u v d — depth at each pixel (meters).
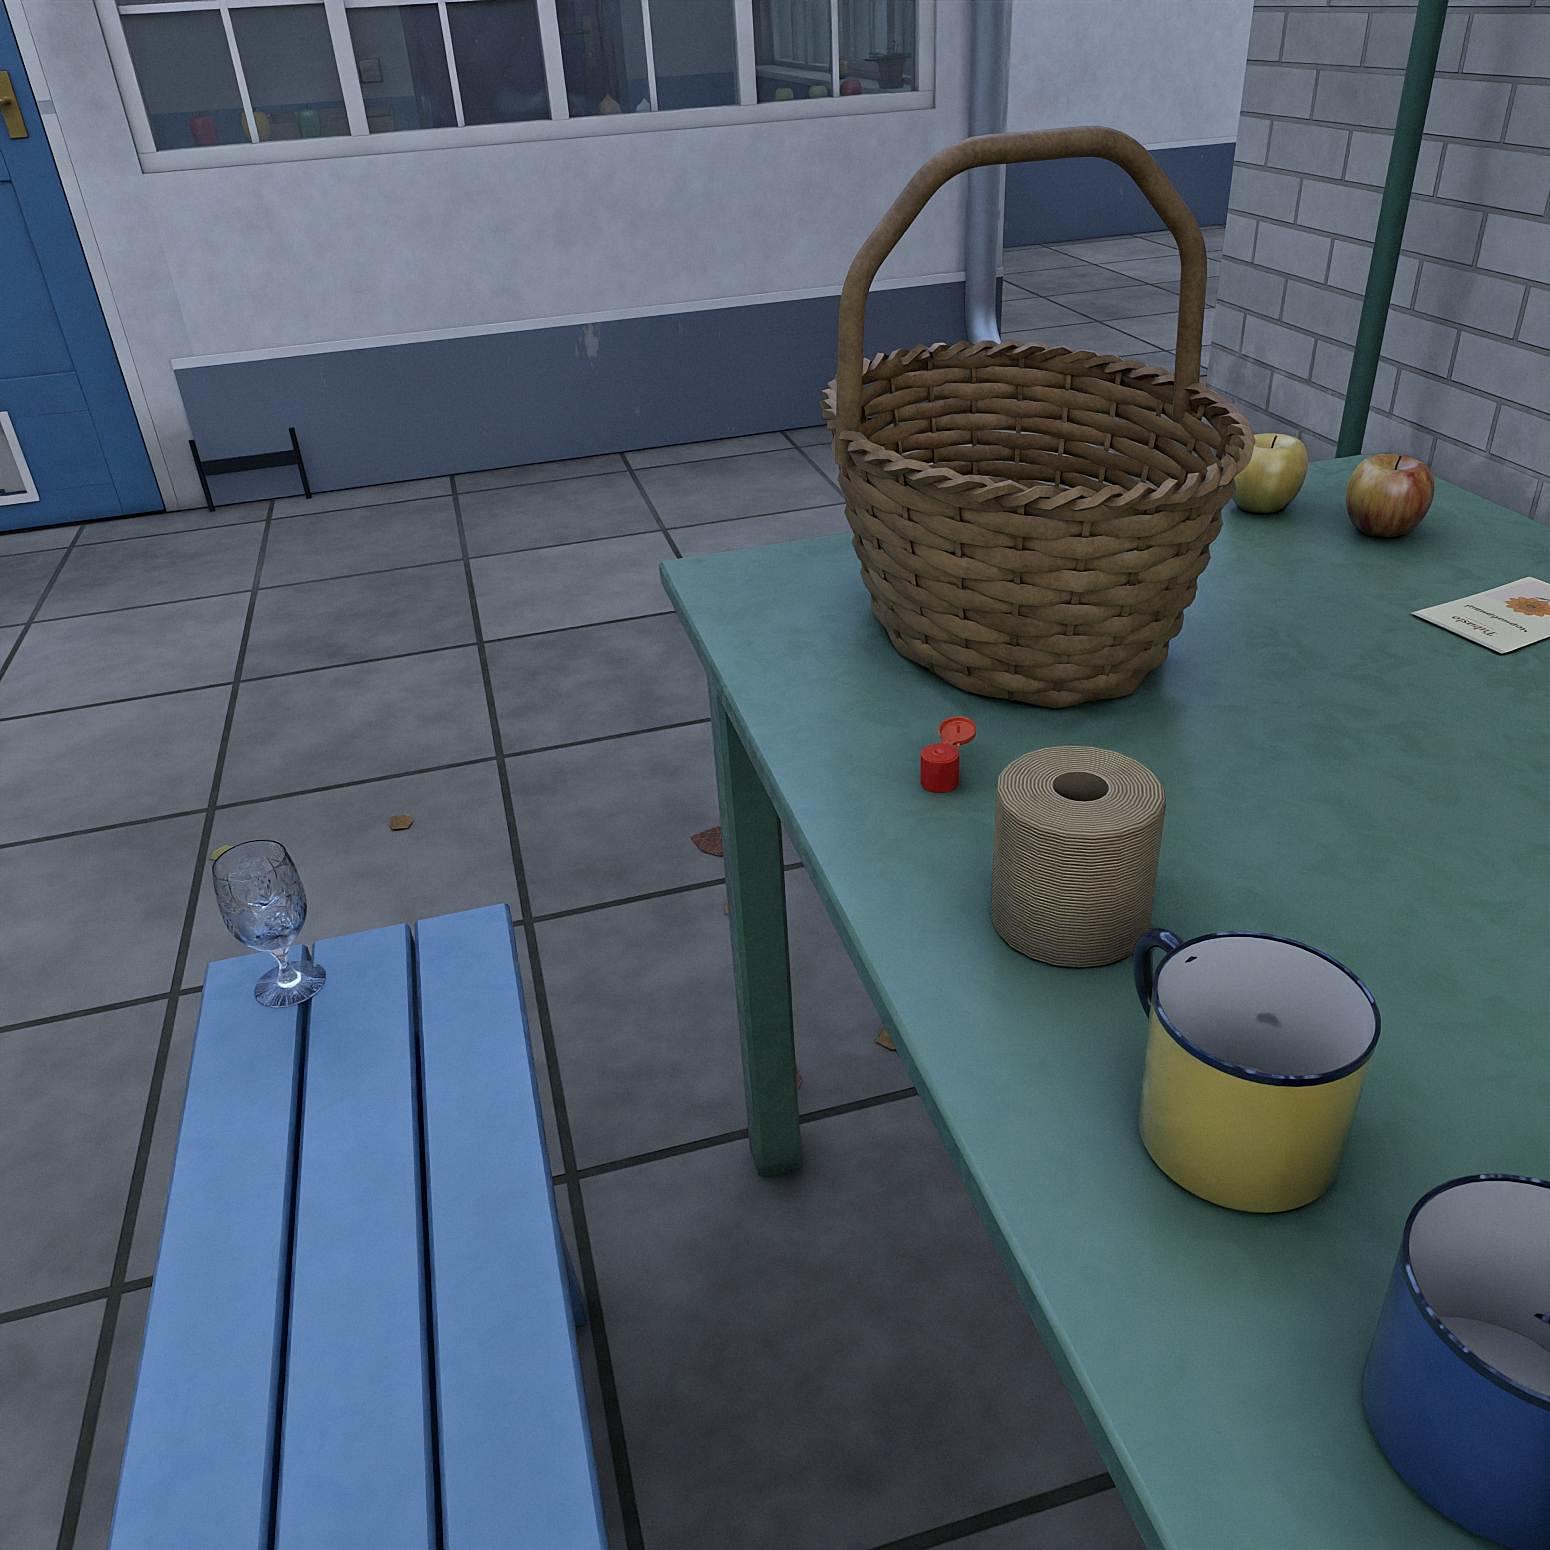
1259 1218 0.515
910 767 0.821
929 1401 1.228
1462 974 0.631
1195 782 0.790
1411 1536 0.410
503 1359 0.807
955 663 0.886
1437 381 2.350
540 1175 0.931
